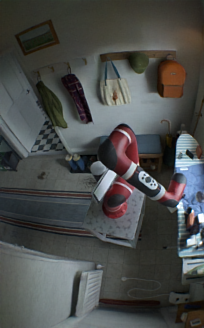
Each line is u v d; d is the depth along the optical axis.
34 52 1.381
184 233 1.088
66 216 2.331
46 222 2.334
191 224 1.024
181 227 1.120
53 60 1.478
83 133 2.451
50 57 1.445
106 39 1.247
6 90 2.419
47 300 0.784
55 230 2.238
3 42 1.219
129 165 0.729
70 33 1.206
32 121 3.293
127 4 0.900
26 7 0.899
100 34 1.205
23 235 2.277
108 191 1.028
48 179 2.773
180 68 1.215
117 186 1.041
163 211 2.078
